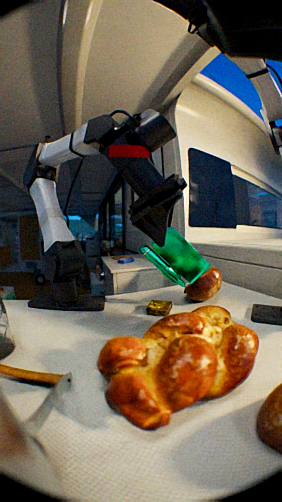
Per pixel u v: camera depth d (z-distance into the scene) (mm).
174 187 231
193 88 555
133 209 255
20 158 1212
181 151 734
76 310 307
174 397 74
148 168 228
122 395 80
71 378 123
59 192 2809
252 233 1003
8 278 3250
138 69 454
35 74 328
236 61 81
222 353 115
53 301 307
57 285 302
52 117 766
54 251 288
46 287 2933
